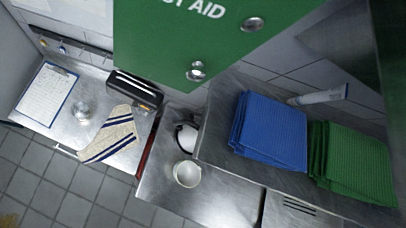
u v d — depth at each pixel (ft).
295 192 1.096
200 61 0.886
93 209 4.870
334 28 0.708
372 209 1.053
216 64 0.854
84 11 1.433
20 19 2.150
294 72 1.165
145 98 2.087
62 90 2.644
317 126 1.214
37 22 2.050
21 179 5.125
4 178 5.130
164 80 1.265
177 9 0.649
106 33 1.615
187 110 2.697
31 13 1.784
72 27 1.849
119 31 0.932
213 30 0.669
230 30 0.634
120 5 0.750
